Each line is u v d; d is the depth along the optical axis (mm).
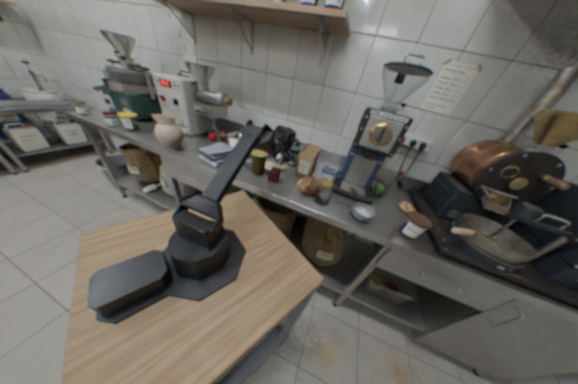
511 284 575
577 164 737
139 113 1145
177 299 329
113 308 273
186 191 1397
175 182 1106
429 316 930
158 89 989
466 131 828
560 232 541
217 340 291
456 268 598
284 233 1173
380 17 735
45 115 1736
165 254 391
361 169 855
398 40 753
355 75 880
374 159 808
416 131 908
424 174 1004
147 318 295
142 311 302
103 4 1191
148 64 1323
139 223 455
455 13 651
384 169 1060
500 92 716
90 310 286
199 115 1092
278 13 721
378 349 987
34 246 1061
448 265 604
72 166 1798
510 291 565
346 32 759
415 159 982
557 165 557
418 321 959
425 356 1000
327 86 957
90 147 2189
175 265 331
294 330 988
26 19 1576
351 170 878
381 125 637
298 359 883
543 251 589
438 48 719
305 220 1508
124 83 1062
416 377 909
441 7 657
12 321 770
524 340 679
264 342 803
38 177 1564
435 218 799
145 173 1420
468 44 681
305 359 888
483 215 735
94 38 1390
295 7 656
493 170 632
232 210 574
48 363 694
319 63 907
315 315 1078
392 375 898
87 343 254
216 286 357
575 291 567
